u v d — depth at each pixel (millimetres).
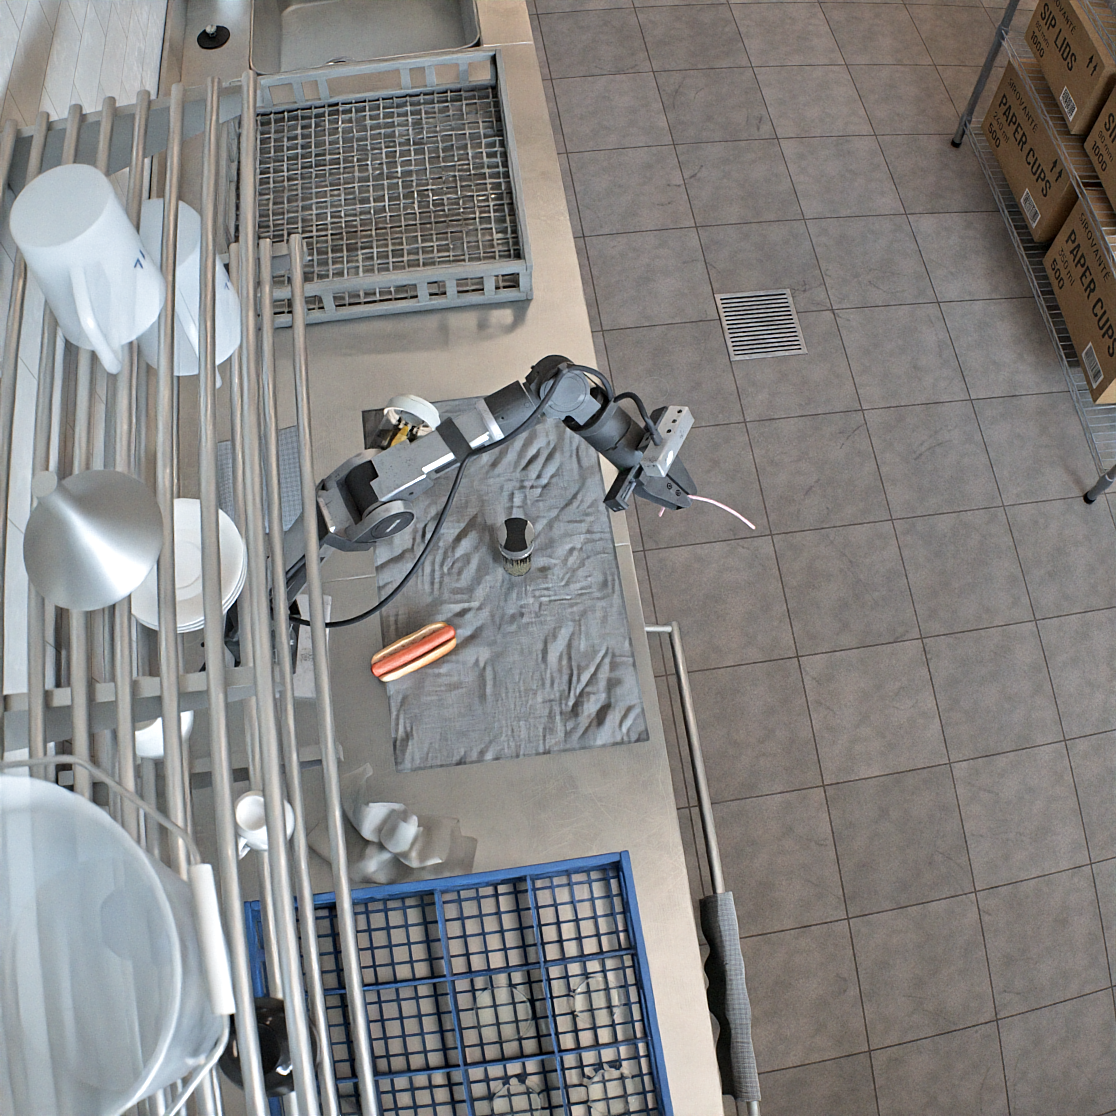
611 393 1345
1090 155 2505
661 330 2907
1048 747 2527
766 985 2348
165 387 988
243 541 1260
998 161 2961
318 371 1836
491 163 1989
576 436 1795
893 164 3123
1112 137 2380
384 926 1534
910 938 2379
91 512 884
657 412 1441
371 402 1816
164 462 962
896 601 2654
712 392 2845
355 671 1662
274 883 840
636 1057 1459
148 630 1228
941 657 2606
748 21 3327
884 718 2555
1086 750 2524
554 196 1962
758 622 2635
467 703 1645
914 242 3022
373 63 1954
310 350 1850
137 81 1798
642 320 2918
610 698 1649
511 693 1651
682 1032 1484
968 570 2682
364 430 1797
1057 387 2866
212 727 882
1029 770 2509
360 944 1525
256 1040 801
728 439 2799
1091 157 2503
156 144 1183
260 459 968
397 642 1646
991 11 3398
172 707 887
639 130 3149
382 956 1519
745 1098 1530
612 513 1750
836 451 2790
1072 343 2917
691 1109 1445
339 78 2069
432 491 1761
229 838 851
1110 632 2627
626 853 1474
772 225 3032
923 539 2710
